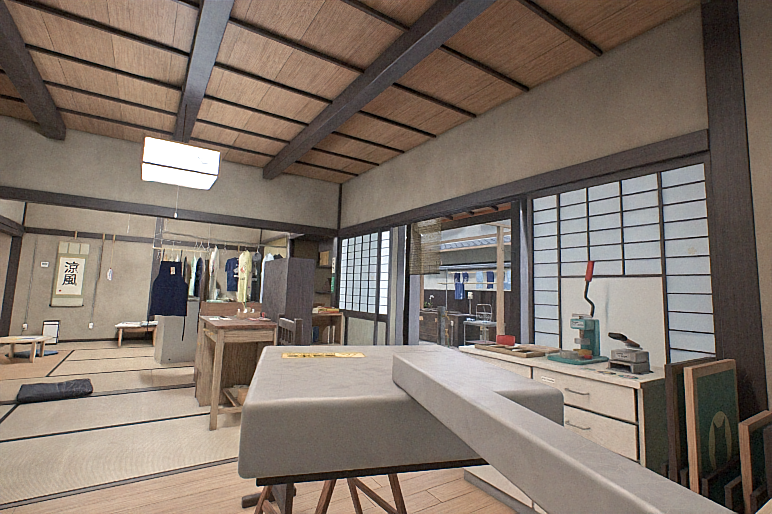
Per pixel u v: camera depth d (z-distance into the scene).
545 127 2.423
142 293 6.957
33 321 6.117
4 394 3.370
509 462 0.191
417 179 3.550
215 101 2.807
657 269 1.847
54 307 6.271
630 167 1.944
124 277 6.825
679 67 1.820
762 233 1.506
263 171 4.367
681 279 1.761
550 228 2.359
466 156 3.016
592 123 2.162
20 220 6.030
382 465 0.334
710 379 1.340
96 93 2.790
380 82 2.288
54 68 2.491
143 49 2.256
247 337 2.886
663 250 1.818
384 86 2.332
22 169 3.275
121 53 2.303
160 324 5.096
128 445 2.403
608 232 2.060
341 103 2.643
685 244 1.760
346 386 0.372
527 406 0.375
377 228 4.088
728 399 1.422
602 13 1.847
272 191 4.468
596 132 2.137
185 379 4.119
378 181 4.162
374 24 1.975
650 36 1.942
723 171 1.623
